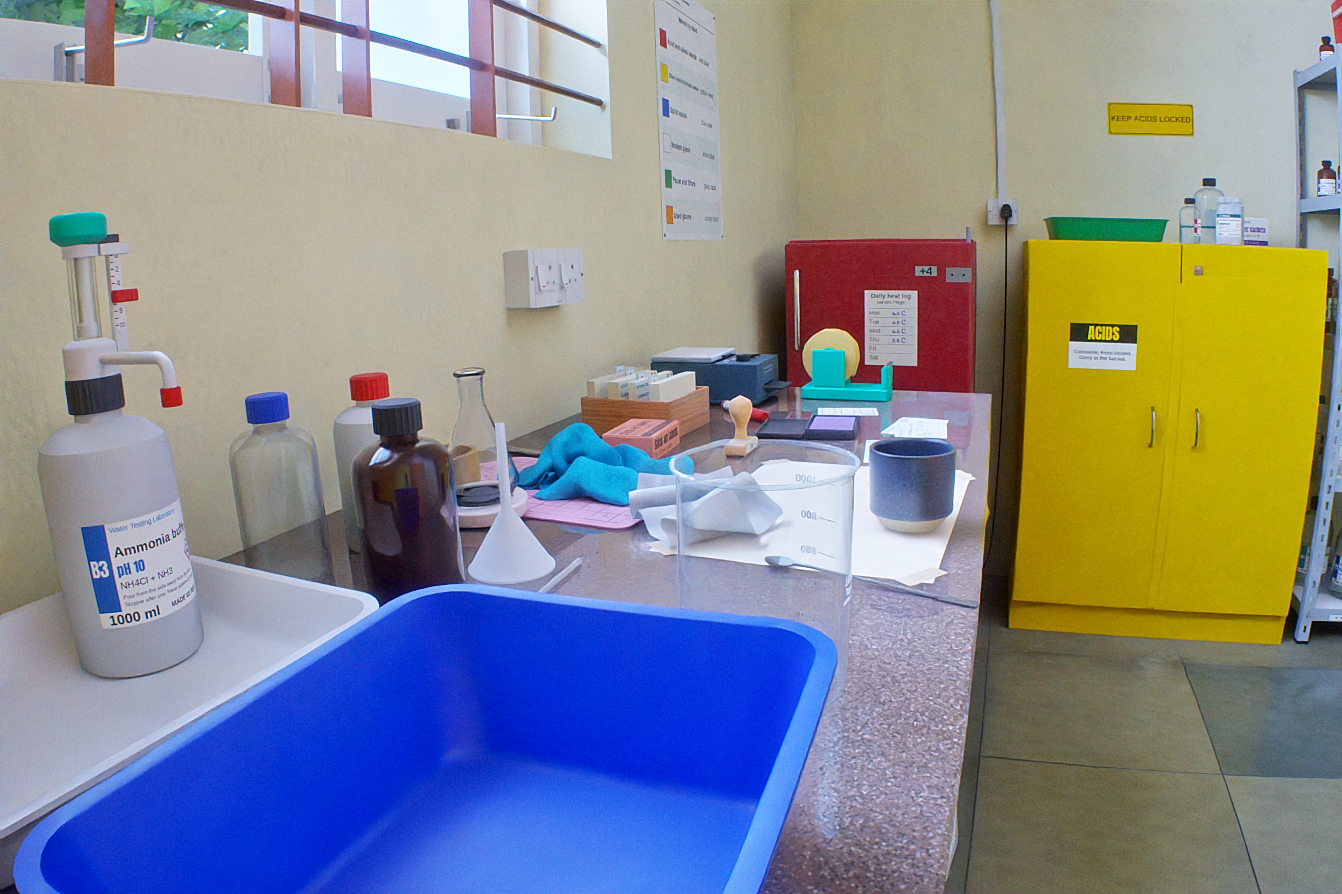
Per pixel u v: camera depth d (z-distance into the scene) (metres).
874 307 2.328
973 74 2.631
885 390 1.469
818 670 0.343
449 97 1.398
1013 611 2.499
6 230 0.546
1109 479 2.293
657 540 0.803
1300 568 2.305
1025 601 2.480
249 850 0.303
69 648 0.547
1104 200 2.552
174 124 0.690
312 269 0.881
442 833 0.375
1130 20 2.384
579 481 0.924
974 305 2.454
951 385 2.288
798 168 2.934
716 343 2.174
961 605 0.618
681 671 0.405
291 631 0.584
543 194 1.336
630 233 1.655
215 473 0.770
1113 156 2.509
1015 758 1.827
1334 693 1.858
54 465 0.480
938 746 0.436
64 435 0.491
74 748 0.423
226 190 0.759
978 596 0.634
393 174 0.995
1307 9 2.130
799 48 2.837
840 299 2.361
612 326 1.600
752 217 2.437
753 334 2.488
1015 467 2.849
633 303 1.684
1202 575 2.227
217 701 0.414
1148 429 2.221
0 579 0.554
